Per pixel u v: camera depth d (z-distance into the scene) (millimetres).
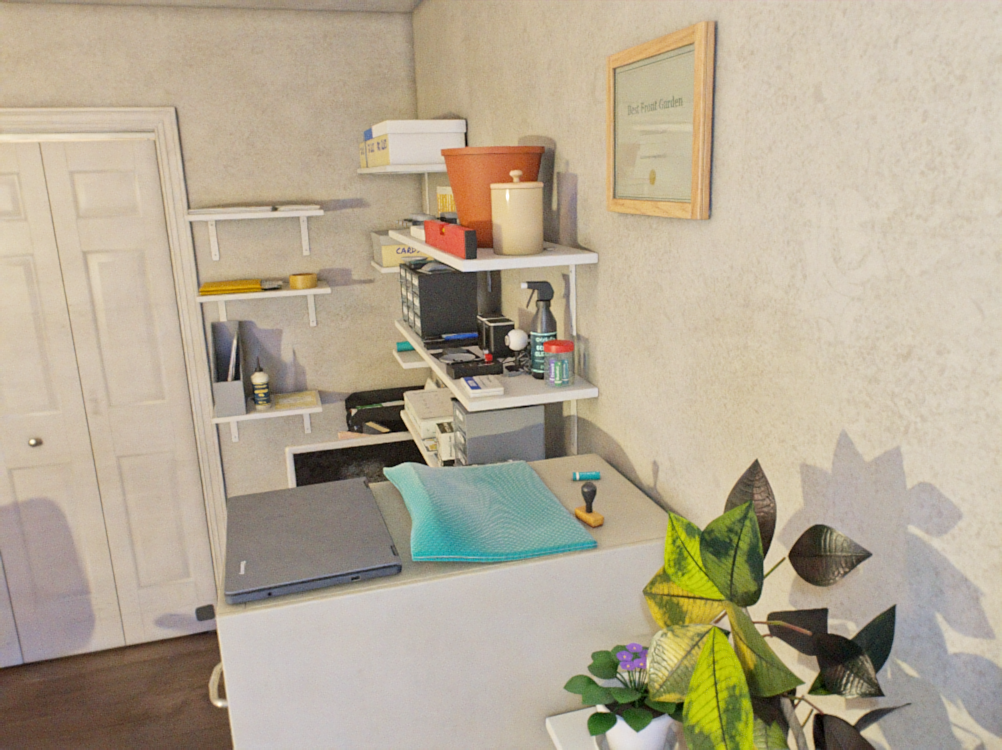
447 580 1059
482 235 1598
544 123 1663
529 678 1134
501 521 1205
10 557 3005
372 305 3151
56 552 3051
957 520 714
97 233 2834
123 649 3208
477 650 1098
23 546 3011
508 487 1339
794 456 940
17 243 2769
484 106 2100
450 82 2448
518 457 1684
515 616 1103
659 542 1145
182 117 2800
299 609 1007
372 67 2944
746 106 963
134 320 2939
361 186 3033
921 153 712
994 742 699
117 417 2999
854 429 834
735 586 706
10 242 2762
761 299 973
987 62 639
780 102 899
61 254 2817
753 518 664
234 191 2906
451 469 1398
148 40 2715
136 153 2811
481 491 1319
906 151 729
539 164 1608
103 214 2832
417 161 2271
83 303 2874
